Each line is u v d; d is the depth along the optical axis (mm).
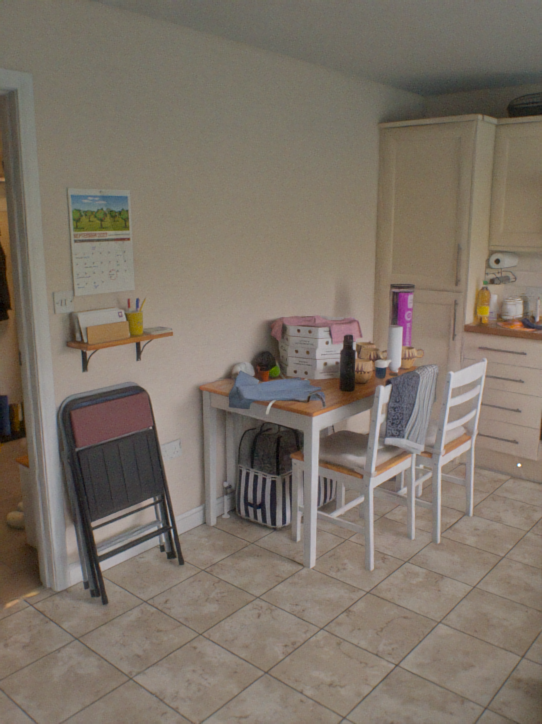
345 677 2214
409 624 2506
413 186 4003
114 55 2567
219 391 3086
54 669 2248
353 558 3001
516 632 2446
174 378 3075
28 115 2319
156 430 2895
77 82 2463
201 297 3131
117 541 2776
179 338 3062
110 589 2747
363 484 2840
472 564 2940
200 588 2758
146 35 2667
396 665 2274
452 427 3074
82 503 2596
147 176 2782
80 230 2564
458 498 3638
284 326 3380
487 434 3957
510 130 3803
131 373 2875
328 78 3623
